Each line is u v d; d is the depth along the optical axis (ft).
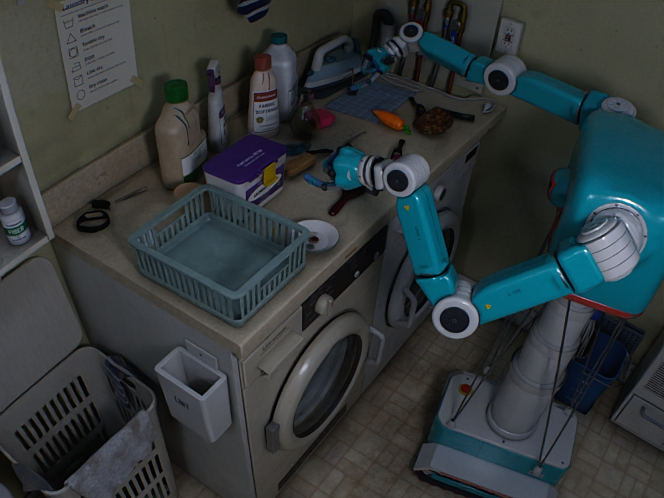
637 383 6.475
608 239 3.090
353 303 5.351
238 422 4.604
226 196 4.155
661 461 6.942
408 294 5.985
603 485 6.698
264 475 5.641
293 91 5.295
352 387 6.119
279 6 5.210
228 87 5.240
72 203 4.406
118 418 5.986
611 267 3.159
